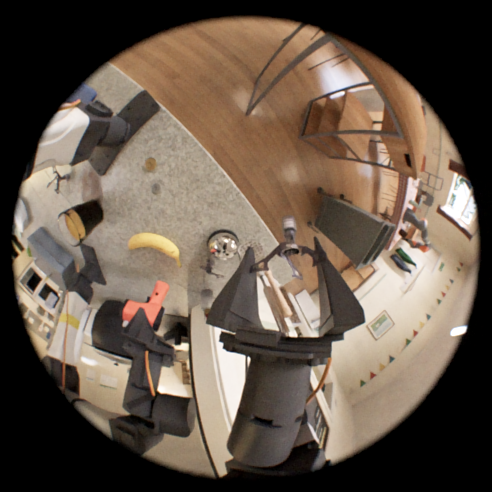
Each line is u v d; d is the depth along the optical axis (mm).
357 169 1126
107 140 75
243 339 69
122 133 94
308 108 624
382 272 2018
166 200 228
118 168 145
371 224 680
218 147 806
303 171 1077
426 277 965
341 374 1360
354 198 1431
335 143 699
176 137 157
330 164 1057
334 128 605
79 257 200
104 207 175
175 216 255
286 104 616
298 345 58
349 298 56
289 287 2444
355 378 1096
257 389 53
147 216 233
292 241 115
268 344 61
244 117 676
